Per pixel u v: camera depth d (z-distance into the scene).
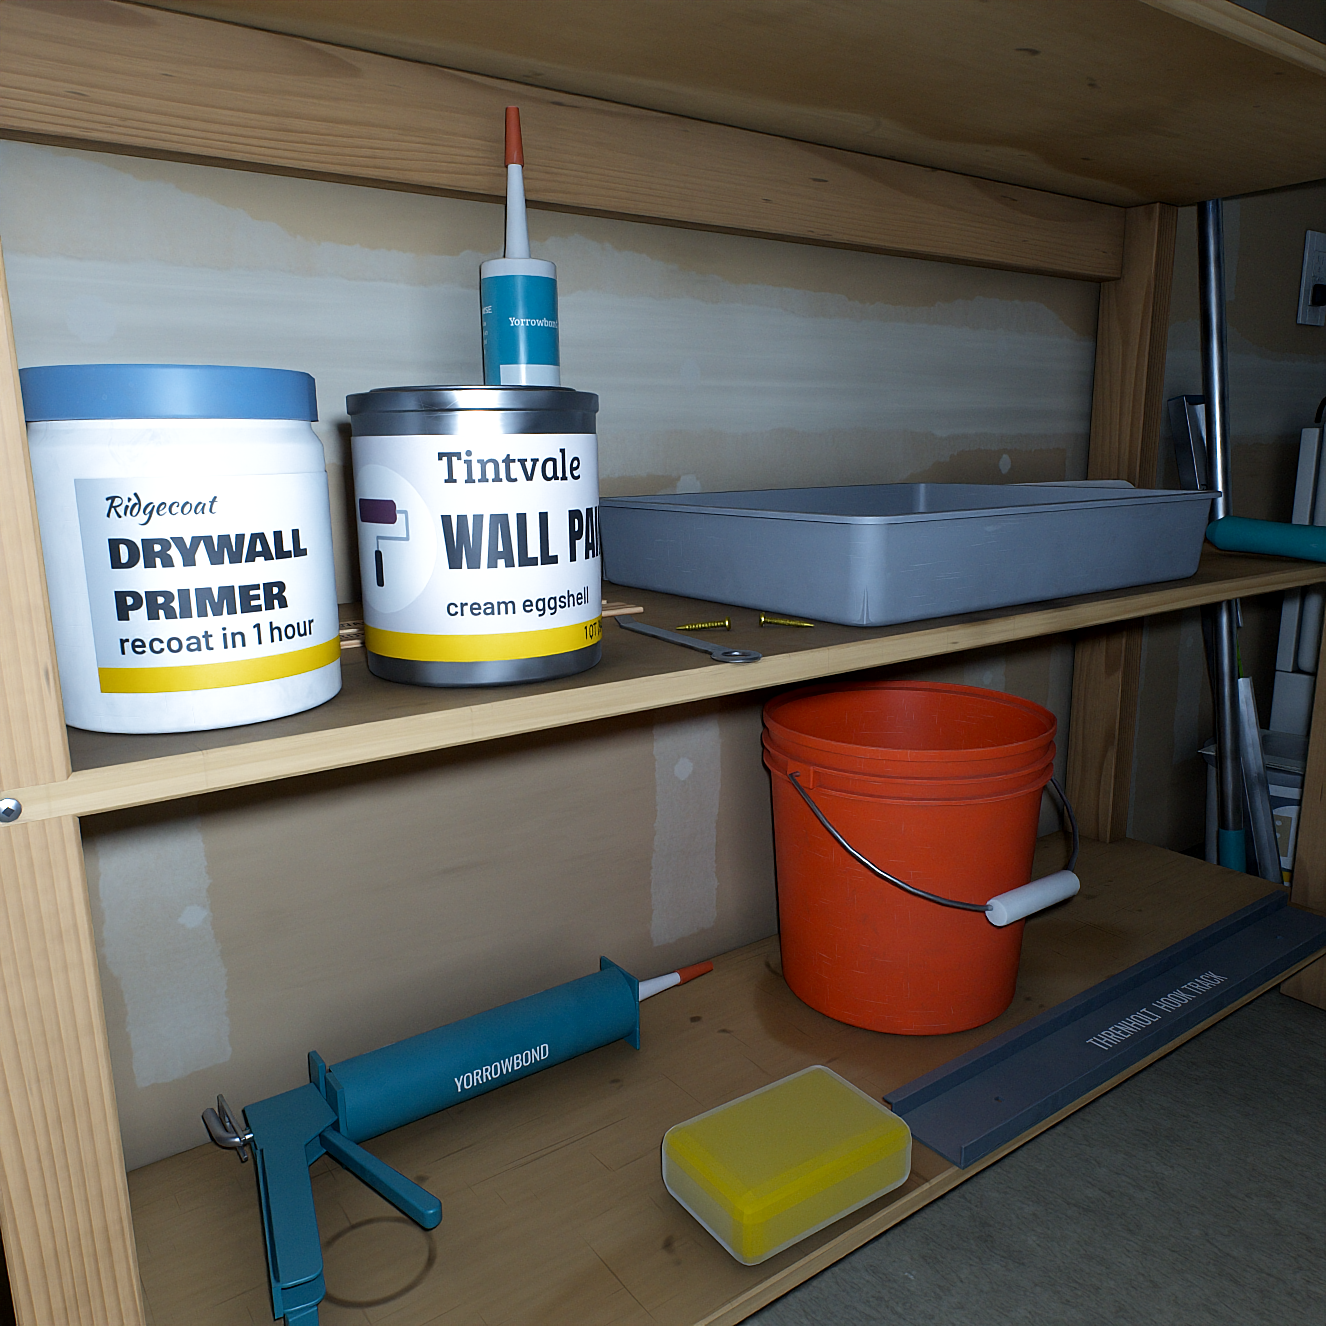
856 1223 0.626
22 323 0.577
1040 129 0.812
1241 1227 0.756
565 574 0.457
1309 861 1.030
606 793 0.859
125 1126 0.678
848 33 0.615
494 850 0.806
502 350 0.681
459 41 0.620
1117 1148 0.842
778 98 0.731
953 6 0.579
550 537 0.448
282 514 0.392
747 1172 0.604
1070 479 1.159
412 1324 0.558
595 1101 0.745
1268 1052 0.970
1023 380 1.084
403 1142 0.704
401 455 0.432
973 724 0.943
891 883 0.787
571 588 0.461
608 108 0.728
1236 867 1.183
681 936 0.932
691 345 0.837
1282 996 1.066
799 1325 0.677
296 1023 0.735
